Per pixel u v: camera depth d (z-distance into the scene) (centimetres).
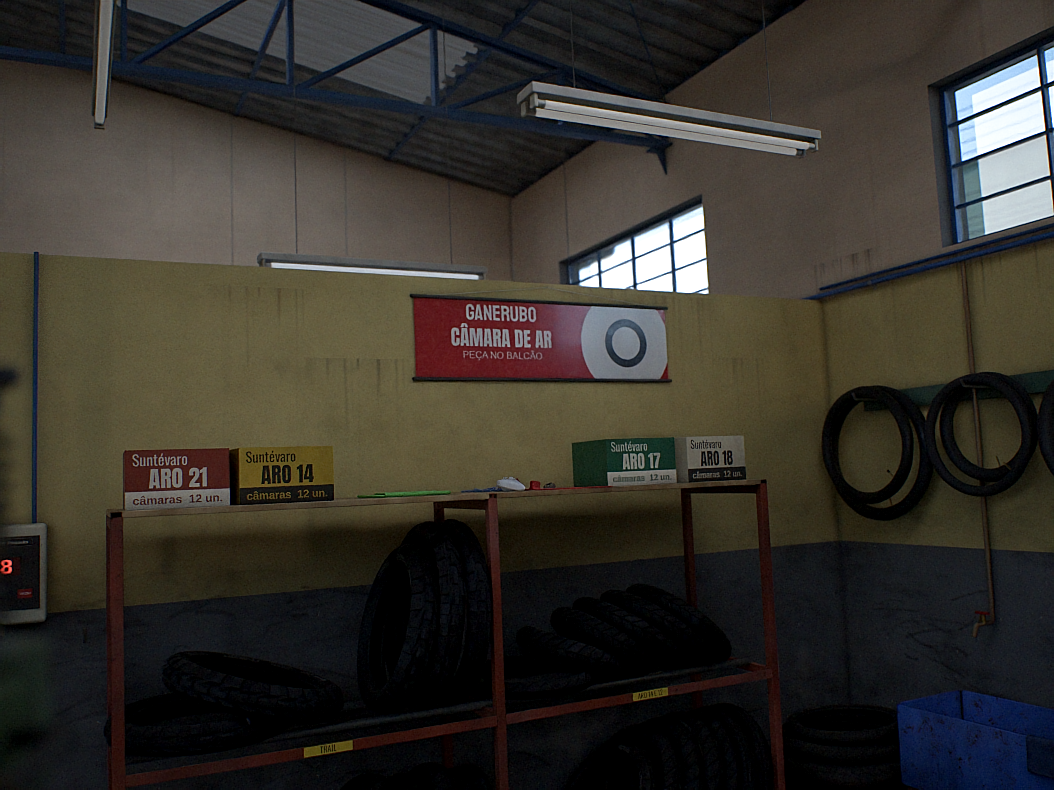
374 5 556.0
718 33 564.2
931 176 436.2
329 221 786.1
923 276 440.5
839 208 489.8
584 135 607.5
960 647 420.7
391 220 811.1
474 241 844.7
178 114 739.5
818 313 499.3
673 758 363.5
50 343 333.0
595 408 431.4
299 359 372.6
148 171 724.9
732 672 450.4
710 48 584.1
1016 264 396.0
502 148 763.6
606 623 361.6
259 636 354.8
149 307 349.3
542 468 416.0
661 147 632.8
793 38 521.3
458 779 339.7
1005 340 400.9
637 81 632.6
